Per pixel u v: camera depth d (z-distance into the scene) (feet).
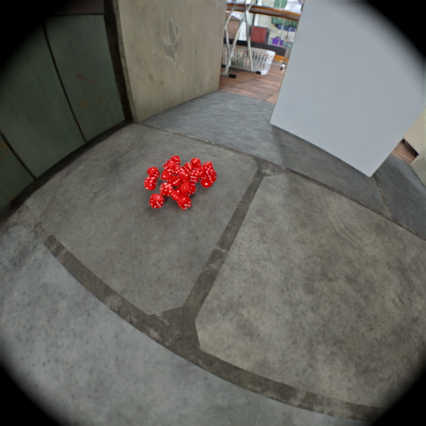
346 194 1.004
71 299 0.479
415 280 0.622
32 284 0.475
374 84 0.808
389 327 0.486
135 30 0.842
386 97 0.800
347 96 0.990
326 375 0.399
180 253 0.644
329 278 0.624
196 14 1.180
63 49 0.557
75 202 0.745
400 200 1.069
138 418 0.301
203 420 0.319
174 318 0.502
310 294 0.580
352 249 0.725
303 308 0.546
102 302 0.498
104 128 1.090
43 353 0.348
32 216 0.665
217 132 1.326
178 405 0.340
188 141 1.187
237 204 0.840
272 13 4.226
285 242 0.719
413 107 0.701
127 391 0.344
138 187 0.849
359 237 0.776
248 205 0.844
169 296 0.540
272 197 0.892
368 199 0.998
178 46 1.265
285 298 0.567
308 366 0.421
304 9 0.763
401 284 0.610
